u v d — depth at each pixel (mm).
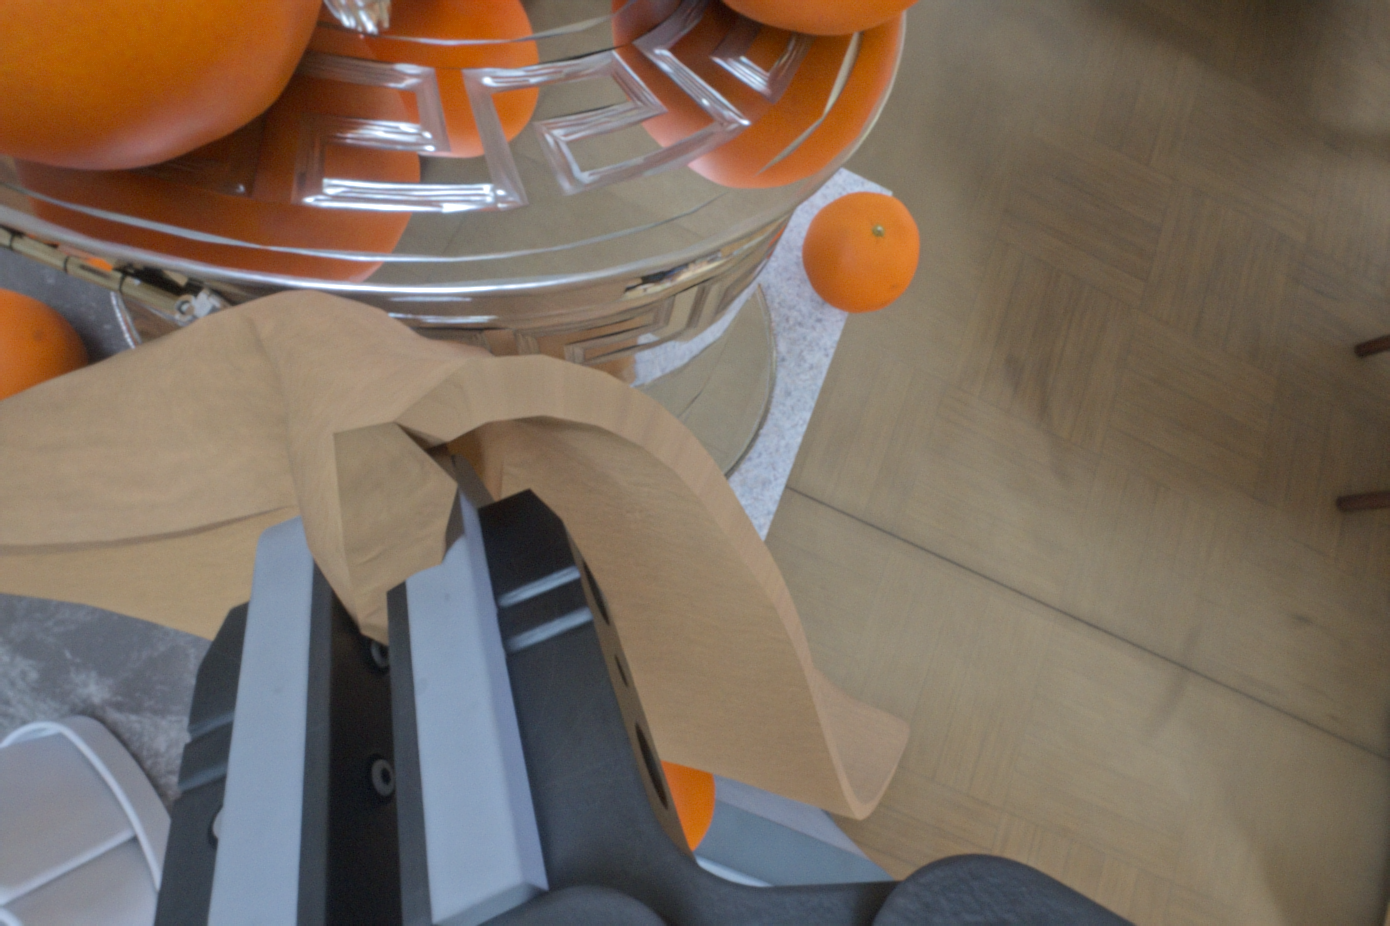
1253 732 1087
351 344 53
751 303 255
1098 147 1270
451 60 86
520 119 85
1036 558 1088
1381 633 1159
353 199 80
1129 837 1023
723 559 79
